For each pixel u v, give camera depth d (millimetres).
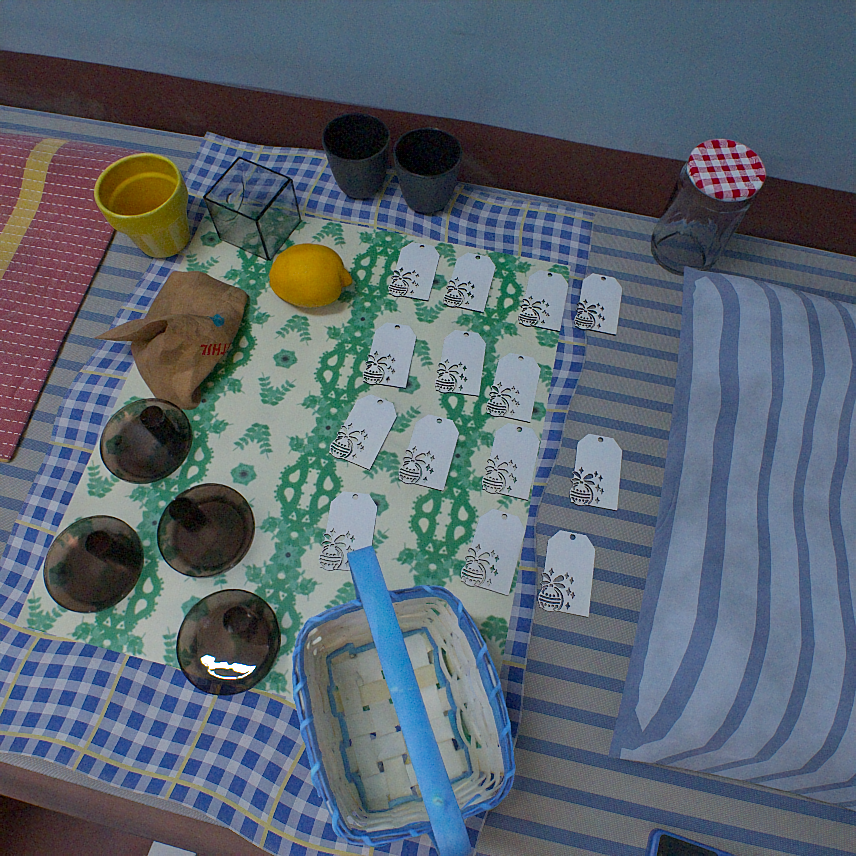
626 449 753
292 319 818
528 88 846
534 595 685
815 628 575
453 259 857
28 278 836
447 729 624
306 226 878
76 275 839
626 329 818
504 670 654
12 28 936
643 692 590
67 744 623
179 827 661
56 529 709
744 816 603
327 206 894
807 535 618
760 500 629
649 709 576
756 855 590
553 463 744
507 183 999
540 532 713
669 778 616
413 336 806
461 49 818
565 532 710
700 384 700
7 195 886
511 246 868
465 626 566
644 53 769
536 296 831
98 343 805
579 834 597
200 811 601
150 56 931
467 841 397
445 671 620
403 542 706
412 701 429
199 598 680
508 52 808
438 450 745
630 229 883
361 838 486
